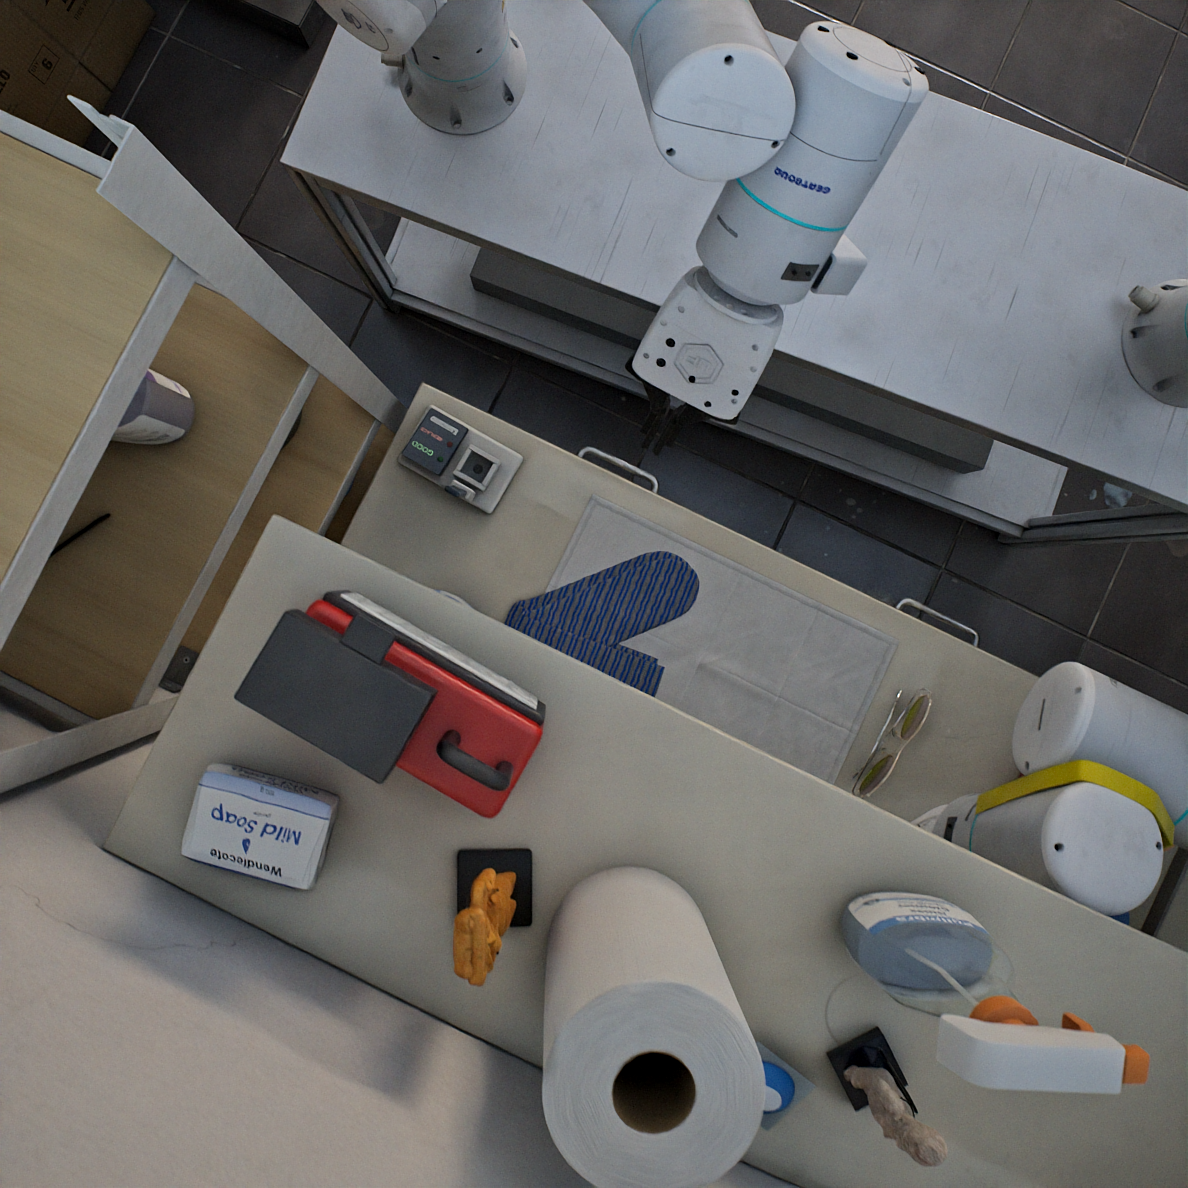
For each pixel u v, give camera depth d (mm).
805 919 815
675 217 1466
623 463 1496
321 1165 570
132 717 1012
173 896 805
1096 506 2260
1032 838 871
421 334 2295
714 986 610
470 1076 748
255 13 2290
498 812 745
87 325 673
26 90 2127
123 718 989
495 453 1413
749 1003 810
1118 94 2335
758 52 794
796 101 836
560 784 824
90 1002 618
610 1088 585
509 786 743
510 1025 810
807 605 1409
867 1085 753
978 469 2031
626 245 1463
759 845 820
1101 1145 799
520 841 821
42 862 757
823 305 1455
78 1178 471
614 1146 583
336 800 803
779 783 824
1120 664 2232
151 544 1021
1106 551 2252
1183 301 1346
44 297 674
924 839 820
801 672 1402
